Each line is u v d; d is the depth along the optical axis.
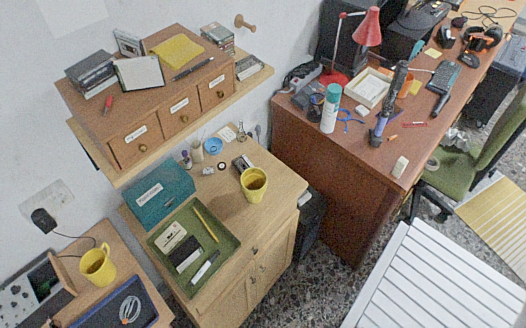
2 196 0.773
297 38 1.480
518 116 1.173
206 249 0.983
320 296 1.631
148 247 0.992
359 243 1.549
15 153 0.748
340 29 1.373
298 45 1.518
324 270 1.719
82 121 0.673
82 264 0.872
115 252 0.982
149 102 0.676
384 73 1.557
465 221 1.893
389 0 1.696
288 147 1.583
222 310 1.169
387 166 1.194
